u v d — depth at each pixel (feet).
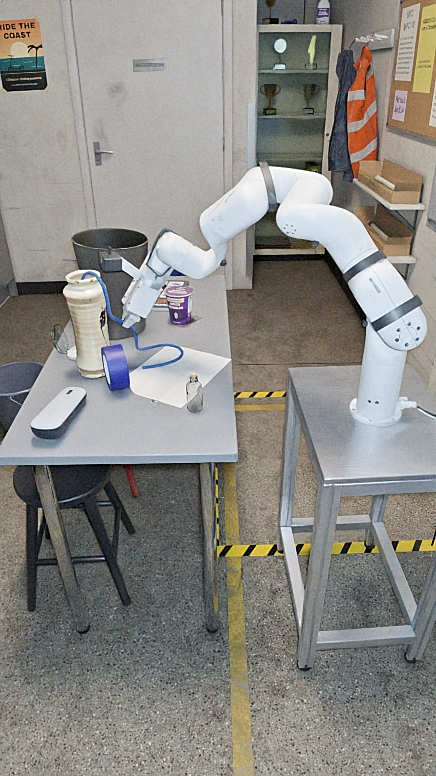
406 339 3.401
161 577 5.712
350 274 3.357
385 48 9.247
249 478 7.089
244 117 11.106
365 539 5.995
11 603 5.431
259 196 3.449
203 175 11.741
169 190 11.908
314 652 4.583
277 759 4.108
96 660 4.881
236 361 9.925
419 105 7.755
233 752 4.161
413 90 7.953
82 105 10.973
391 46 8.818
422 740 4.188
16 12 10.009
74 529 6.337
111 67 10.578
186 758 4.129
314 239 3.360
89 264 4.903
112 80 10.707
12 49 10.353
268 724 4.352
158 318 5.758
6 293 12.884
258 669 4.785
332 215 3.221
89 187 11.809
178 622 5.229
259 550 6.007
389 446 3.786
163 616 5.291
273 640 5.037
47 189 11.853
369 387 3.925
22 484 4.875
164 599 5.467
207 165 11.629
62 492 4.779
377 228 9.517
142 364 4.860
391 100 8.971
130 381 4.571
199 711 4.460
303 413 4.175
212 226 3.688
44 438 3.812
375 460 3.655
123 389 4.489
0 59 10.443
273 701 4.523
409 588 4.977
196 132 11.265
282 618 5.245
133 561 5.907
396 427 3.985
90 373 4.625
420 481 3.557
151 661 4.870
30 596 5.260
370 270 3.238
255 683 4.669
